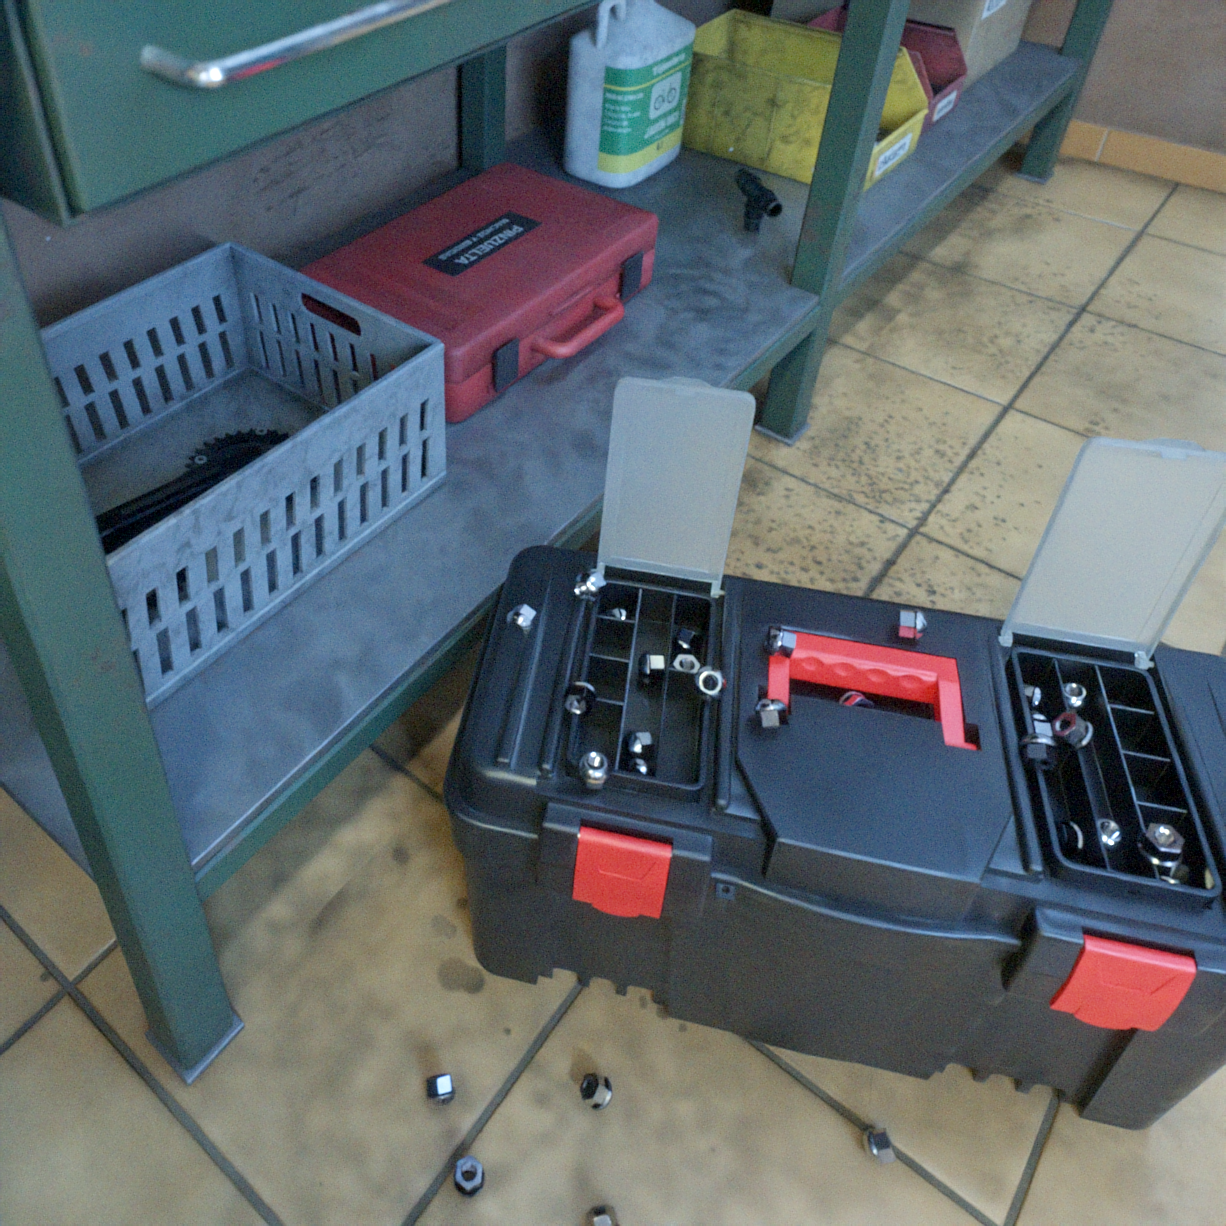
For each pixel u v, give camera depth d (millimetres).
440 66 650
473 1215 829
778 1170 852
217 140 532
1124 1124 870
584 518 1089
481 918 905
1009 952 742
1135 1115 857
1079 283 1882
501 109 1638
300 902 1014
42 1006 947
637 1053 916
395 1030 929
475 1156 858
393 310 1185
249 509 887
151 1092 894
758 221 1517
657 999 941
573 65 1563
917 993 813
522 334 1208
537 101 1831
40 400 517
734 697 823
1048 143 2138
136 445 1152
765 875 757
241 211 1415
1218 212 2081
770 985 851
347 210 1571
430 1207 833
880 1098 892
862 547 1380
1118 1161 859
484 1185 843
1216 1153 864
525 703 820
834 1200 837
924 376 1674
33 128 470
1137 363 1696
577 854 764
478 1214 829
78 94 465
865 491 1463
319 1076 902
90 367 1079
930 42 1841
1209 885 714
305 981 960
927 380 1662
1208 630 1277
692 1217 828
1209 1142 870
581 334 1235
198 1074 899
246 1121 877
